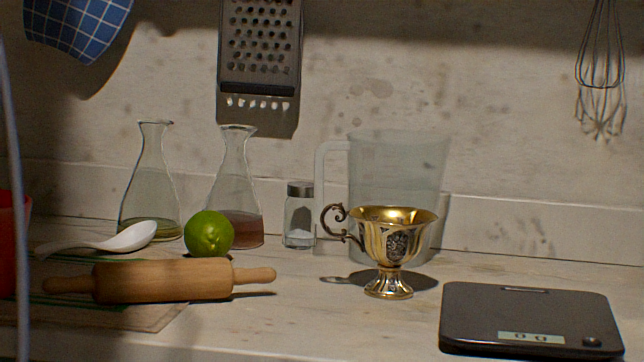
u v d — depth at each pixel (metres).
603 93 1.688
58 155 1.812
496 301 1.423
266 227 1.751
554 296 1.456
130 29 1.769
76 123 1.801
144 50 1.770
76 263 1.547
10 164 0.873
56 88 1.797
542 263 1.679
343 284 1.530
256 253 1.651
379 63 1.725
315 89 1.744
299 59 1.688
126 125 1.790
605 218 1.682
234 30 1.699
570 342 1.293
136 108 1.784
